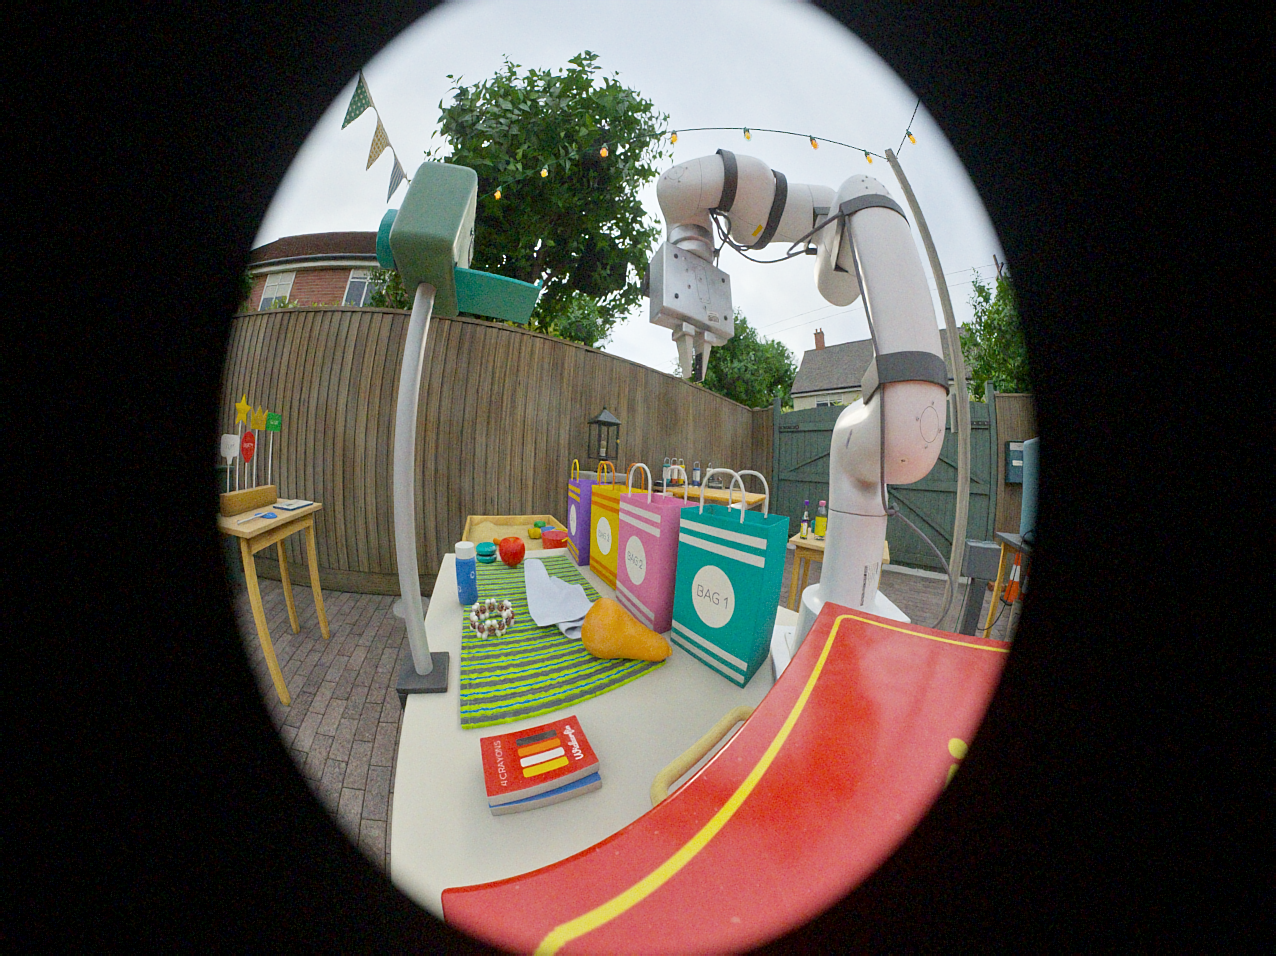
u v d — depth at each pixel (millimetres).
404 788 69
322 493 920
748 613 236
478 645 257
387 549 1243
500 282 204
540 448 1948
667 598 349
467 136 1618
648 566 360
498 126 1718
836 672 89
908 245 91
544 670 246
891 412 123
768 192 208
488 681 208
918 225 432
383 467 1241
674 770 94
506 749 127
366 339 1097
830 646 111
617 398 2348
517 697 199
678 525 355
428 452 1448
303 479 809
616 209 4000
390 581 1245
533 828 86
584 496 586
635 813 108
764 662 263
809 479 2990
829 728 60
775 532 239
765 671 246
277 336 543
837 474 227
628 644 265
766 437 3606
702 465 3089
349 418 1063
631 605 398
